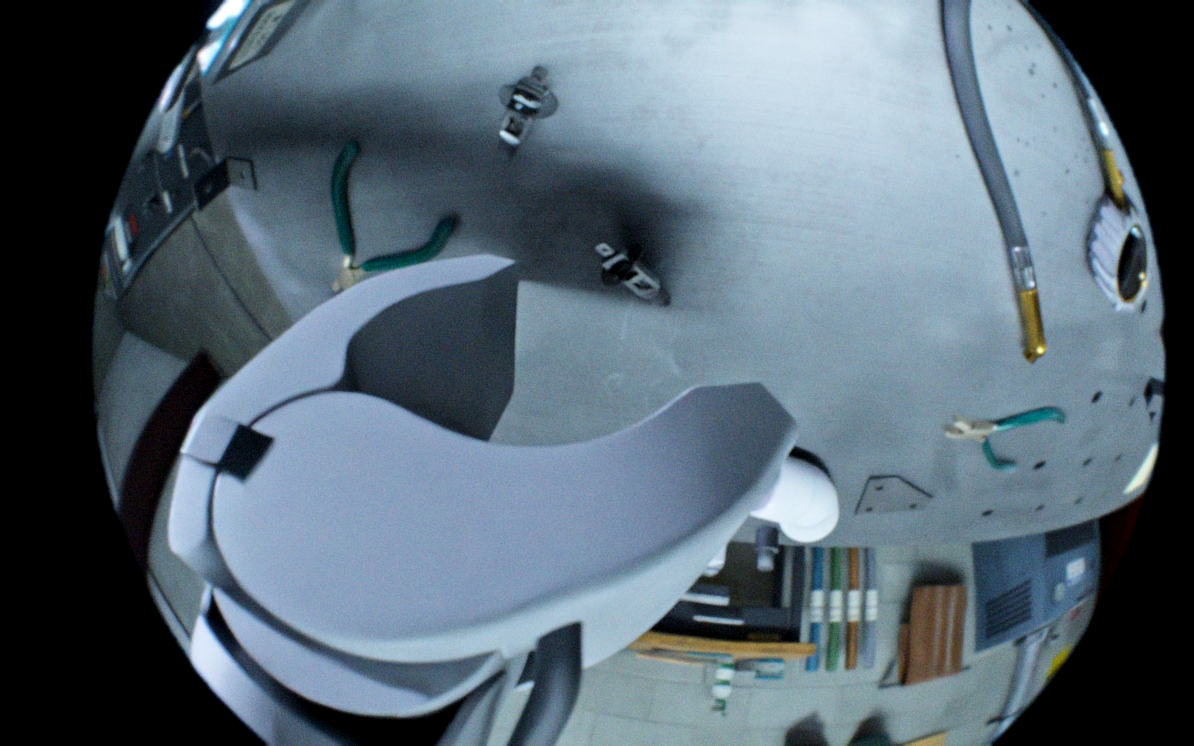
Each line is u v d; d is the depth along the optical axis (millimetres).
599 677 1447
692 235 192
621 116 156
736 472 74
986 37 85
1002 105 104
